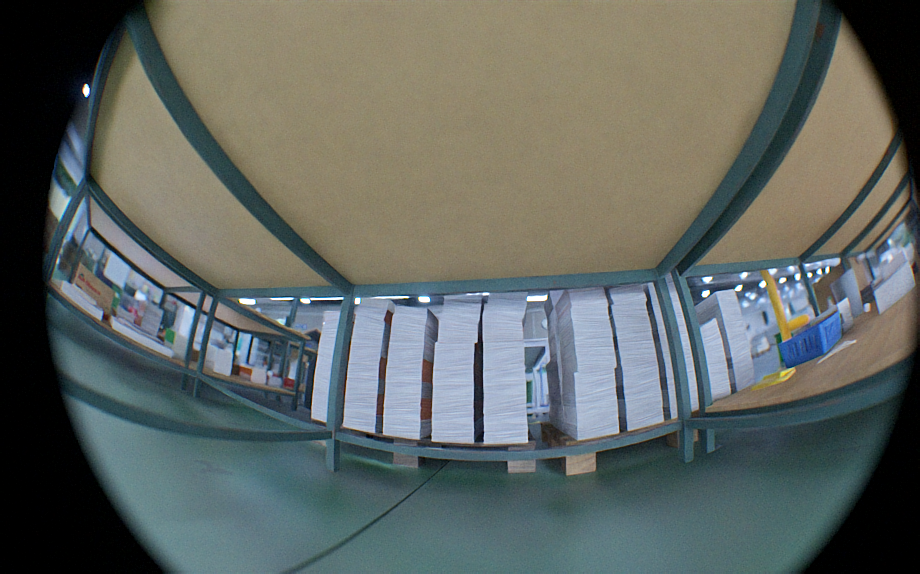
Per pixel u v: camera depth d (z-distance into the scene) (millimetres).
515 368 980
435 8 214
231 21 117
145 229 453
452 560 238
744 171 349
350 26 216
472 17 230
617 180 492
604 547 228
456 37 257
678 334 706
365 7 195
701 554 97
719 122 308
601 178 492
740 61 179
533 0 203
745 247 693
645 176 472
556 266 830
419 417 917
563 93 334
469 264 815
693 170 432
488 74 312
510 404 912
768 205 468
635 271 850
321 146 399
